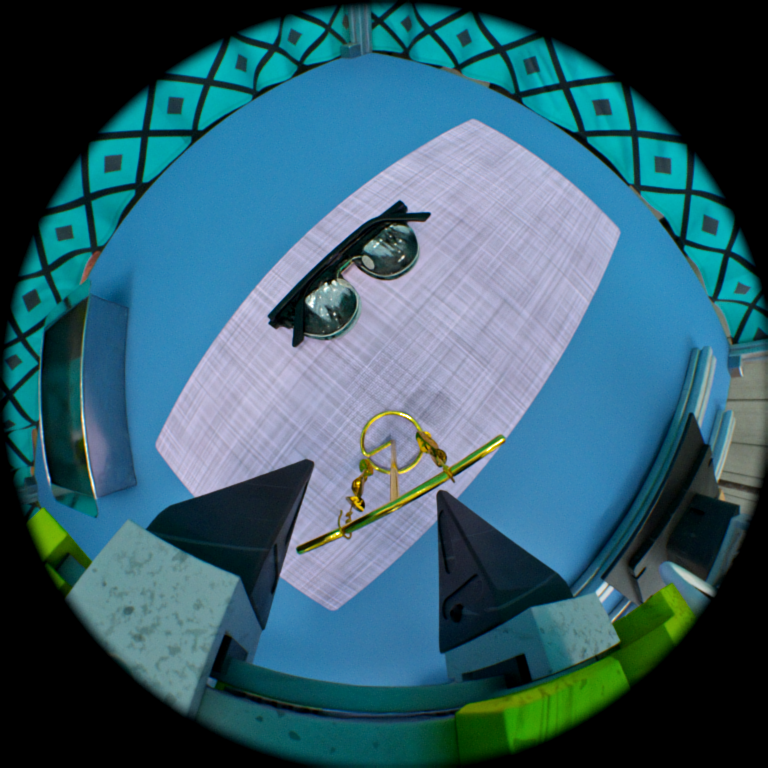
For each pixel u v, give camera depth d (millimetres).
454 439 176
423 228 182
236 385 176
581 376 180
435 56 183
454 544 68
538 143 191
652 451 178
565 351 181
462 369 178
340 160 187
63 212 96
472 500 176
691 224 153
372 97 193
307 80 196
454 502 87
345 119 190
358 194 183
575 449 177
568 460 177
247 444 175
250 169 187
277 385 177
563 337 179
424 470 175
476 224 183
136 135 115
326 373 177
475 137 188
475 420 177
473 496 176
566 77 116
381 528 173
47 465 118
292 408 176
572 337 181
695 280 188
